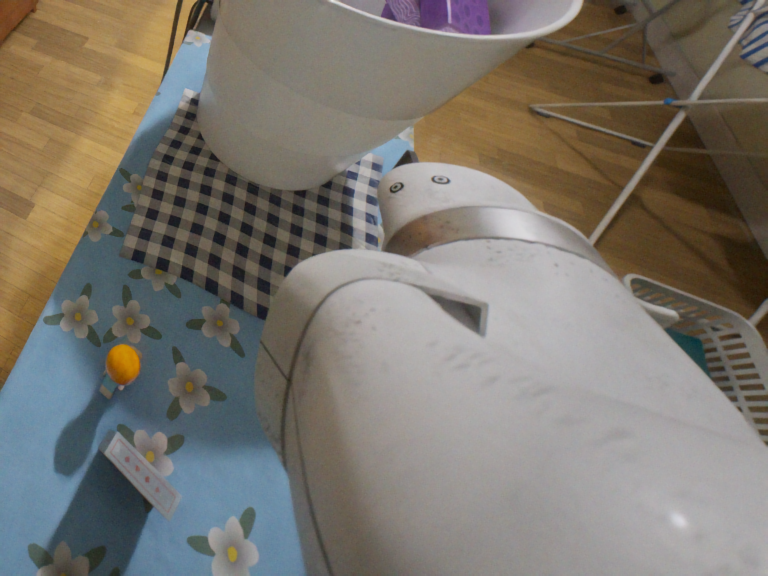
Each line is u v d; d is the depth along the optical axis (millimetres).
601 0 2339
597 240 1472
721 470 60
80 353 432
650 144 1720
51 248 1400
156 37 2083
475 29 387
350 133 416
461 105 1855
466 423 72
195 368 427
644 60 1932
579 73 2006
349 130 411
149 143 600
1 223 1450
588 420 68
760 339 1115
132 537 349
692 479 58
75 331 445
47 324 448
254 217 532
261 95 435
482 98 1885
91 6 2224
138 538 349
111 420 398
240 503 364
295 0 340
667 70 2015
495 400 74
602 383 115
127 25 2134
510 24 391
